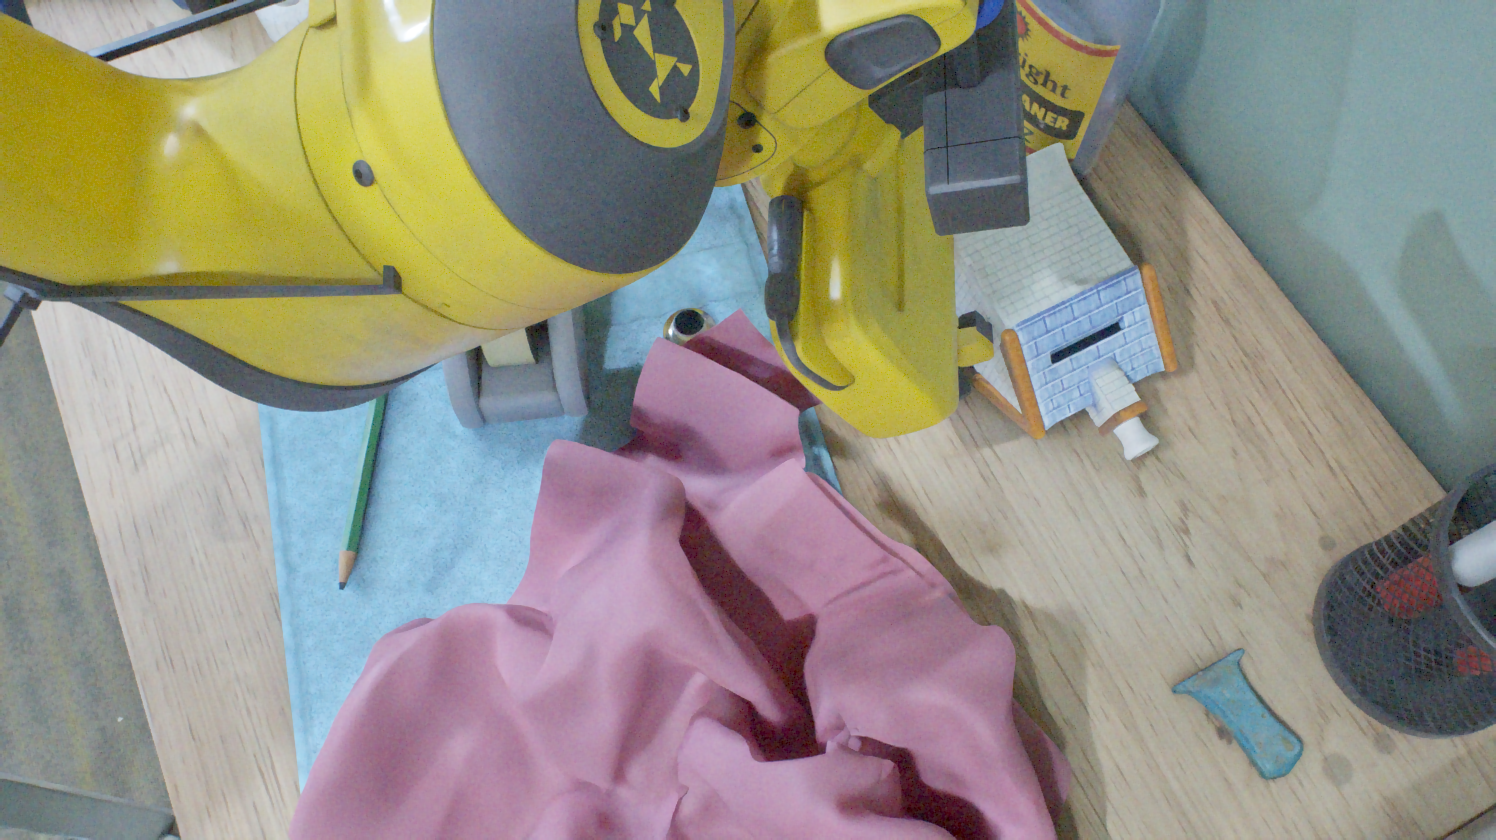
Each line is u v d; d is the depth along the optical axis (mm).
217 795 447
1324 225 503
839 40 330
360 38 247
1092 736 455
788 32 333
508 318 286
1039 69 499
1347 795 445
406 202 251
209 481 501
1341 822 441
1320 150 486
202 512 495
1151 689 462
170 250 294
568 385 485
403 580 480
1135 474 501
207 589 481
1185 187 563
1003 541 488
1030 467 502
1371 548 481
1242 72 509
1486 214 424
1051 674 465
